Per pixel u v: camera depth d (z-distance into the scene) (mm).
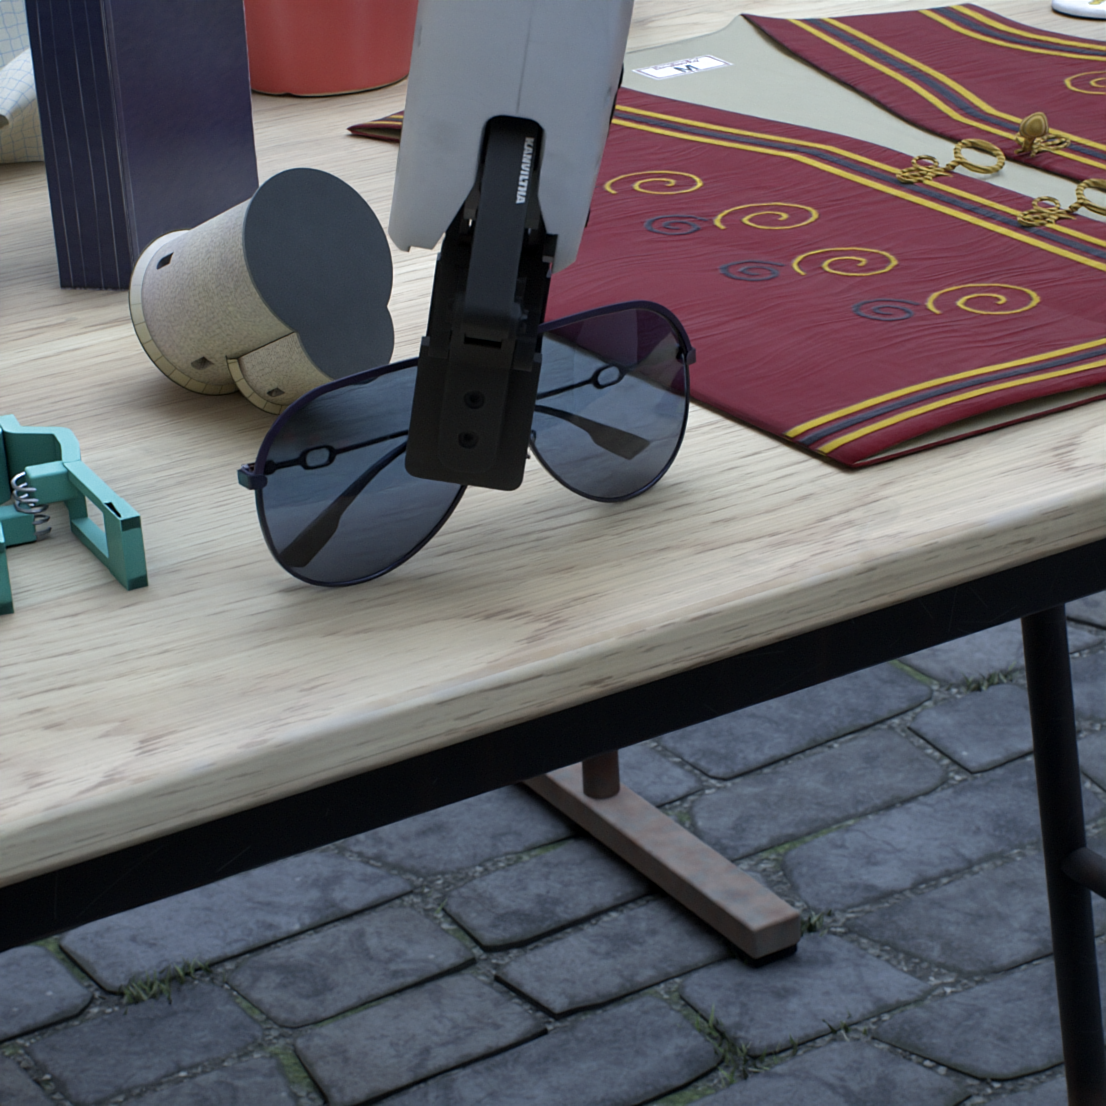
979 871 2088
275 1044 1927
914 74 1229
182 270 888
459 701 723
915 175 1085
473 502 829
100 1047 1931
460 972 2007
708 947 2005
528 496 831
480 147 700
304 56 1253
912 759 2244
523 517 817
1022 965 1971
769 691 815
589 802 2132
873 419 857
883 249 1012
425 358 751
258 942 2045
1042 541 810
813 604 773
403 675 727
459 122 691
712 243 1026
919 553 787
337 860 2145
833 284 978
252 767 697
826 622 778
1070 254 995
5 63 1185
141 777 684
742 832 2153
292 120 1233
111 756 694
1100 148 1112
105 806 679
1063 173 1086
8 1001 1987
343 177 1147
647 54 1296
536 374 752
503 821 2184
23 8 1187
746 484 830
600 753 791
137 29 1013
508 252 696
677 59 1285
